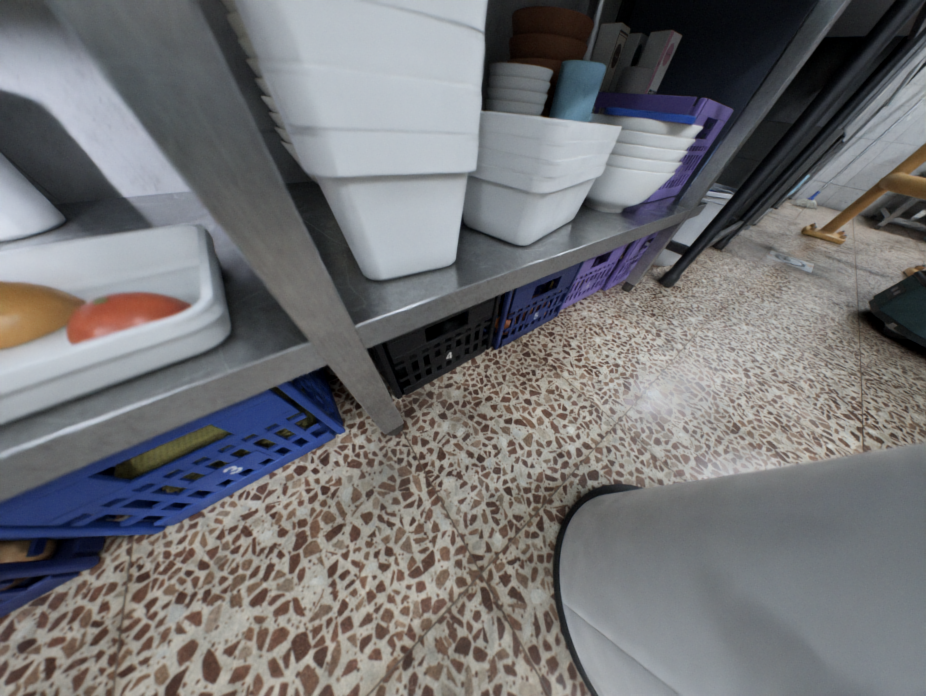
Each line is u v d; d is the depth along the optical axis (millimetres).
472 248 329
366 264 230
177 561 286
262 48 113
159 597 264
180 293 212
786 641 94
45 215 277
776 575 106
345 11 113
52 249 188
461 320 634
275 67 117
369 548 311
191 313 144
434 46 137
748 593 112
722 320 756
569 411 479
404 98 146
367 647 253
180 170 93
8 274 180
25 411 125
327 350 199
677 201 655
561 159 249
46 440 123
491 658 255
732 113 599
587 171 327
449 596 286
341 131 143
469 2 131
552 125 222
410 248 237
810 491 118
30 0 267
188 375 156
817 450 458
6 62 282
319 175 156
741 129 481
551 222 359
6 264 178
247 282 235
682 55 620
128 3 66
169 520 296
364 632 260
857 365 652
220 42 370
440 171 189
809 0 455
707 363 609
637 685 161
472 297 279
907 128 1956
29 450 121
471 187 323
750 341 690
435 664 249
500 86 424
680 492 202
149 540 296
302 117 132
